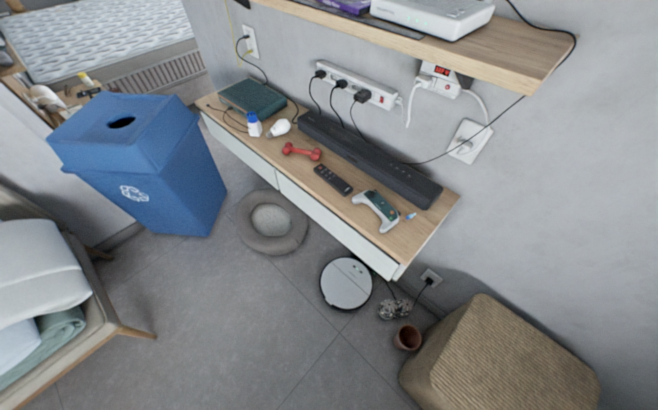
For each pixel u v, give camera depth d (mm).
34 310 846
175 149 1266
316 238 1732
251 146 991
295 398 1206
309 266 1610
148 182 1229
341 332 1377
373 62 748
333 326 1395
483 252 890
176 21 2393
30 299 858
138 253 1681
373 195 783
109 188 1316
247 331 1386
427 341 1141
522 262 798
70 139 1128
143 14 2537
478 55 389
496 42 418
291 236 1567
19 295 851
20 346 794
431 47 413
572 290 733
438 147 764
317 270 1593
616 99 447
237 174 2111
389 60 708
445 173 803
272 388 1231
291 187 950
